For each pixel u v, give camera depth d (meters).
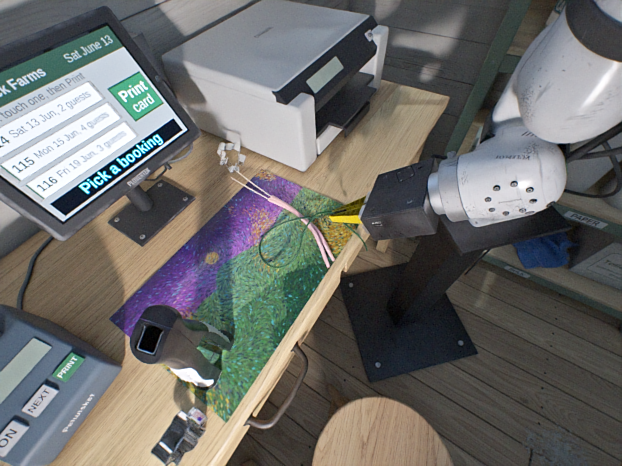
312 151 0.572
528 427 0.933
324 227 0.511
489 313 1.148
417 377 1.033
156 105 0.428
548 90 0.206
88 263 0.498
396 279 1.240
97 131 0.381
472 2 0.917
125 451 0.342
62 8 0.447
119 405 0.370
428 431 0.579
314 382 1.042
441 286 0.811
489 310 1.154
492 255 1.154
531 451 0.900
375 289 1.219
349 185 0.568
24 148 0.335
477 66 1.036
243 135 0.607
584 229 1.115
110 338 0.421
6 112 0.321
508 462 0.886
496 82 1.040
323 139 0.587
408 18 1.044
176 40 0.616
